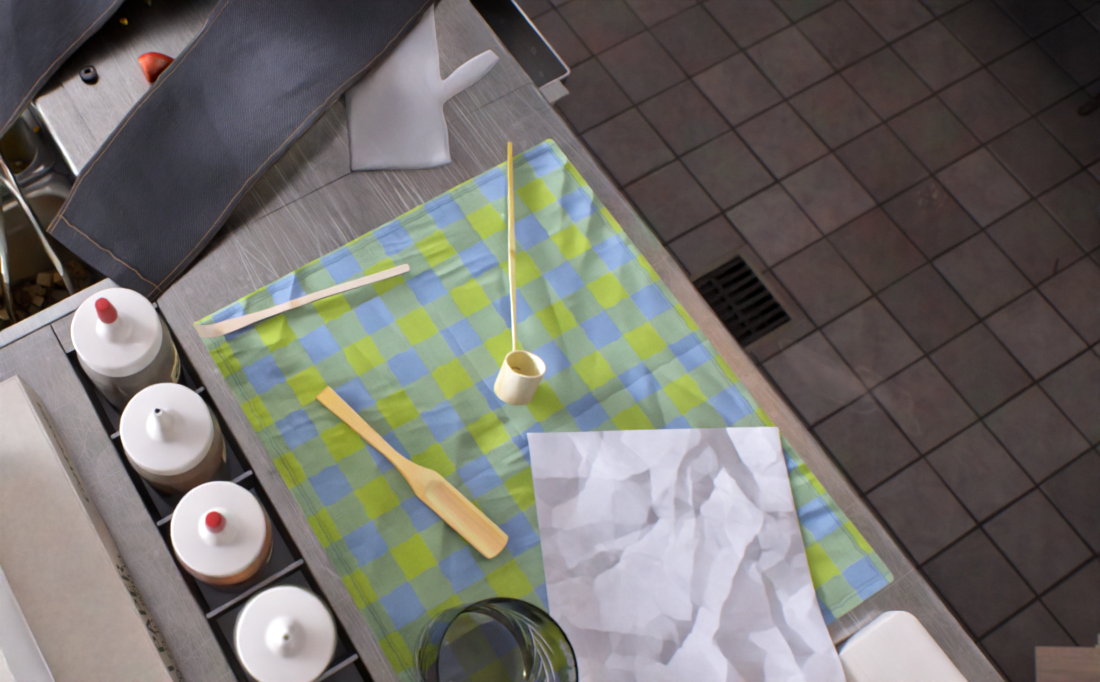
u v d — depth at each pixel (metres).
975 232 1.573
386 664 0.514
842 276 1.539
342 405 0.557
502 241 0.603
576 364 0.575
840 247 1.557
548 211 0.611
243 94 0.619
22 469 0.497
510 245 0.592
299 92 0.612
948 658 0.509
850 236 1.564
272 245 0.600
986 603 1.363
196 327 0.554
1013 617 1.359
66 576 0.478
